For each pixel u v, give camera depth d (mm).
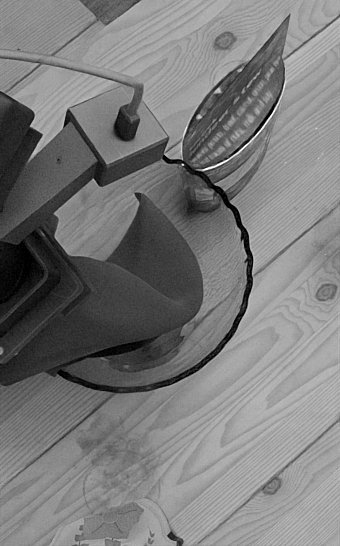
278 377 852
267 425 839
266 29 963
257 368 855
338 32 961
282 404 845
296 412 842
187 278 753
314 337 863
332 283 878
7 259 504
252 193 907
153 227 758
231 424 840
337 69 947
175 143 926
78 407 847
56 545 792
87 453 834
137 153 481
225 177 821
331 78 944
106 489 824
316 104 935
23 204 492
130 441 837
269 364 856
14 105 417
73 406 847
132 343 753
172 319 703
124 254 771
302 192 907
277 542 807
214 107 733
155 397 849
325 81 943
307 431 837
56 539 800
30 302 518
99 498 822
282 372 854
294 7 971
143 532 782
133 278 677
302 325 867
